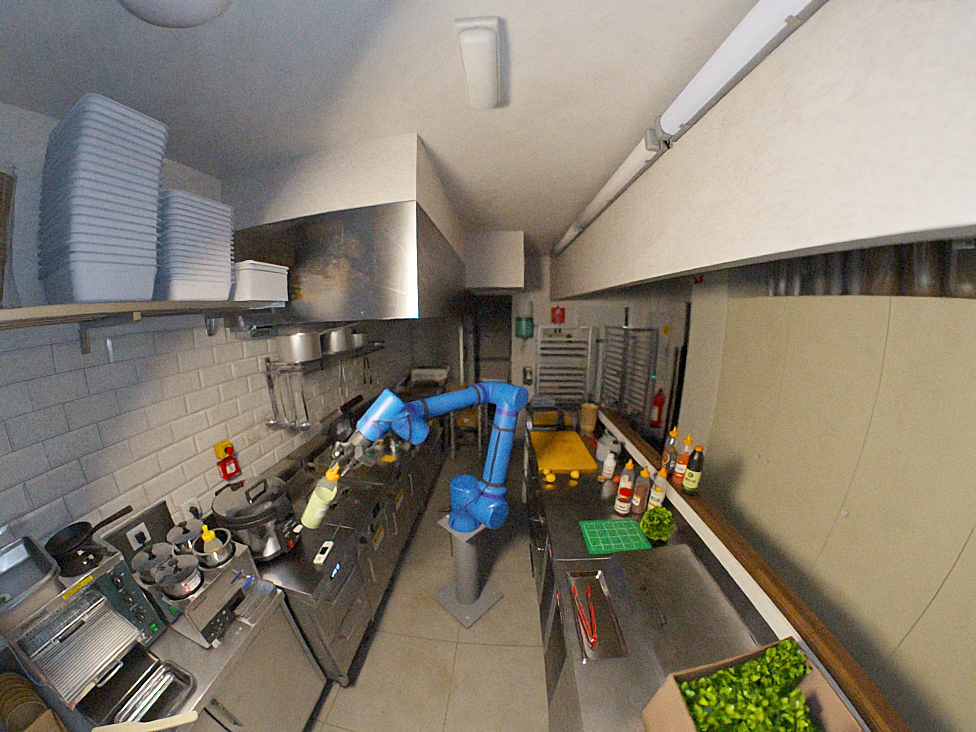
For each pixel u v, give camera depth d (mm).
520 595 1740
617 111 817
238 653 595
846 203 295
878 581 574
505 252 2579
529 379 3959
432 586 1824
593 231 1841
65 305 346
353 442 916
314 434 2044
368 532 1413
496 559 2086
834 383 1006
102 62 272
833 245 354
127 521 688
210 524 1066
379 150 1026
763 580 646
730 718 303
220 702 473
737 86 466
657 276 1070
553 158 1212
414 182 1043
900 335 645
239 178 1088
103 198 379
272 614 803
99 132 321
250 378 1433
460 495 1489
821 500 1006
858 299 848
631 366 3852
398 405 951
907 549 490
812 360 1149
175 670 445
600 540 1162
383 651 1315
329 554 1081
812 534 1015
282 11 381
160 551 629
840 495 898
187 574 588
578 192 1595
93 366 625
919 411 552
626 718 466
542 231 2505
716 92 516
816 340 1119
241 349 1365
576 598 868
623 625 749
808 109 308
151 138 460
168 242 594
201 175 978
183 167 875
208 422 1146
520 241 2548
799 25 232
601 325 3916
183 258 647
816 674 290
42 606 229
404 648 1347
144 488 788
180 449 978
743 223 575
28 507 350
